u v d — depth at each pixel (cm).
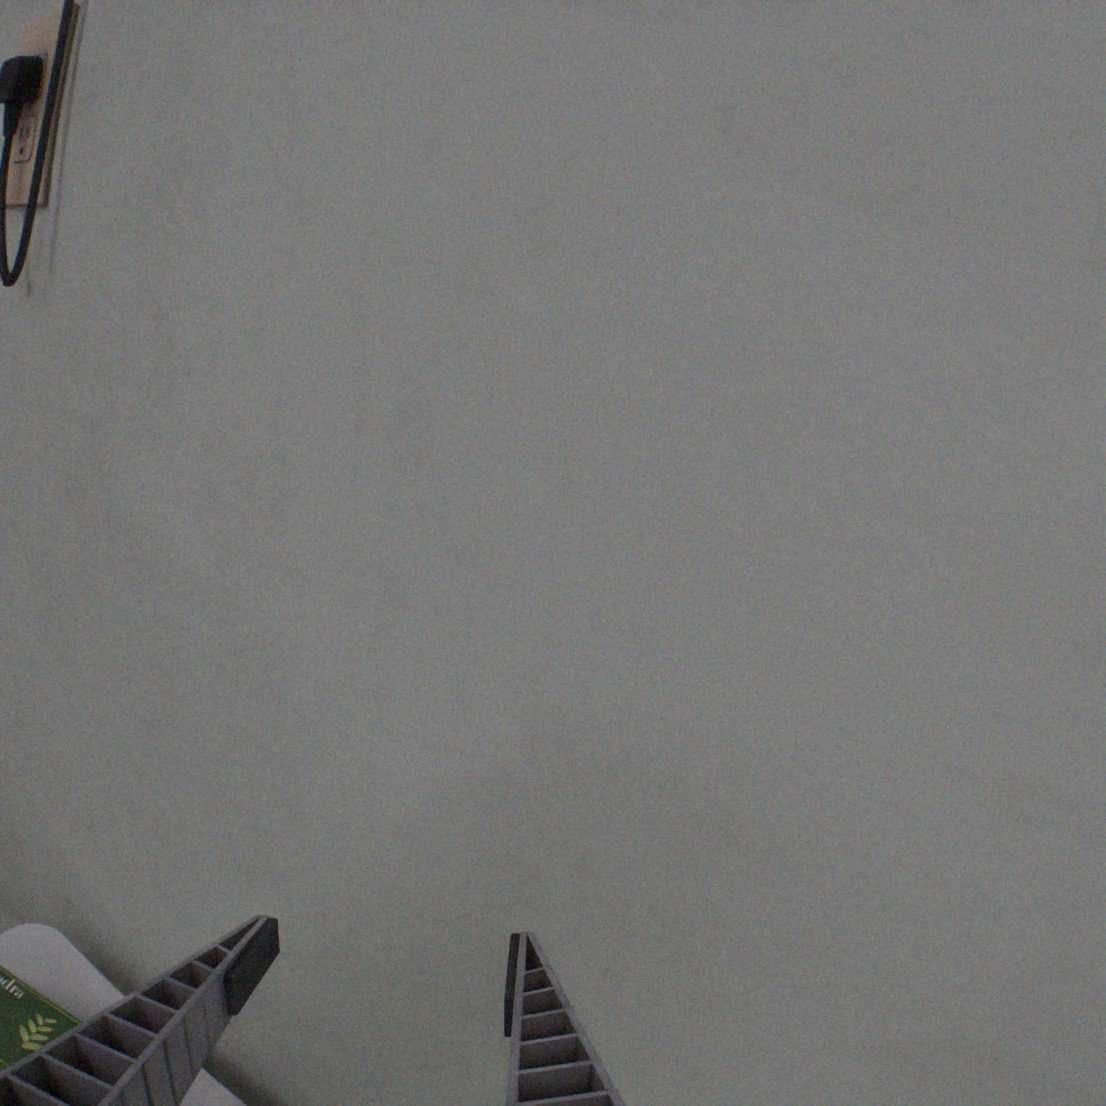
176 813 50.0
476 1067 43.4
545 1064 14.0
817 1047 32.8
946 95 21.6
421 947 42.0
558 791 34.7
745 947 32.8
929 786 27.7
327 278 32.7
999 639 25.4
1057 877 26.5
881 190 23.2
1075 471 23.1
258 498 37.9
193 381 38.0
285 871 45.8
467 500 32.6
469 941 40.1
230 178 33.7
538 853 36.2
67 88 38.0
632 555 30.1
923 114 22.1
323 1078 52.3
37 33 37.9
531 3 25.8
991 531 24.6
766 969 32.7
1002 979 28.4
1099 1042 27.4
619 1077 38.5
